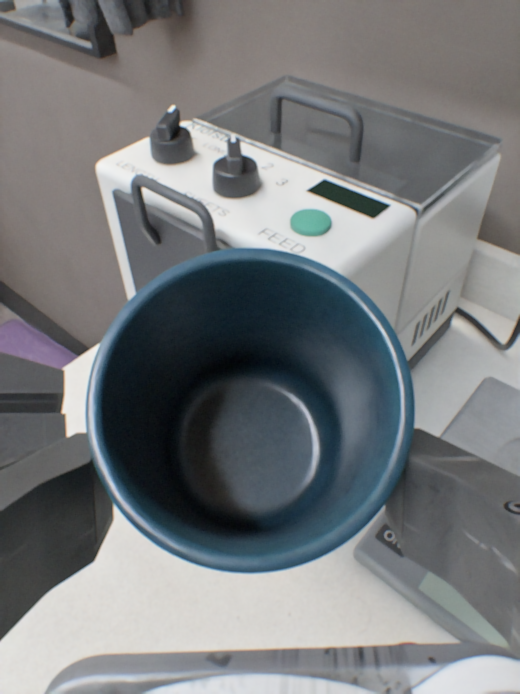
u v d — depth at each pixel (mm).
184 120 735
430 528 128
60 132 969
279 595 366
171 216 347
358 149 373
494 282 534
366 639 347
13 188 1246
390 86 517
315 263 145
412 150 442
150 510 131
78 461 130
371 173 428
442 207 361
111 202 395
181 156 374
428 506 128
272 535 161
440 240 388
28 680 334
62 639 350
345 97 555
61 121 947
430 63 481
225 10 594
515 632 79
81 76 835
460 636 338
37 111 982
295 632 350
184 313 161
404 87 508
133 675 52
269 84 609
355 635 348
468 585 118
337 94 559
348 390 180
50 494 121
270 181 359
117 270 1123
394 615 356
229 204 341
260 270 150
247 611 359
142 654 55
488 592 112
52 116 957
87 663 54
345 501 145
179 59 679
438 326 492
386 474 129
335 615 357
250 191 344
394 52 496
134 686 52
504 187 498
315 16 528
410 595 352
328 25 524
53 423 152
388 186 413
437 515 126
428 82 491
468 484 117
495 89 457
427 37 470
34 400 159
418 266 377
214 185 345
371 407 158
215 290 158
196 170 371
